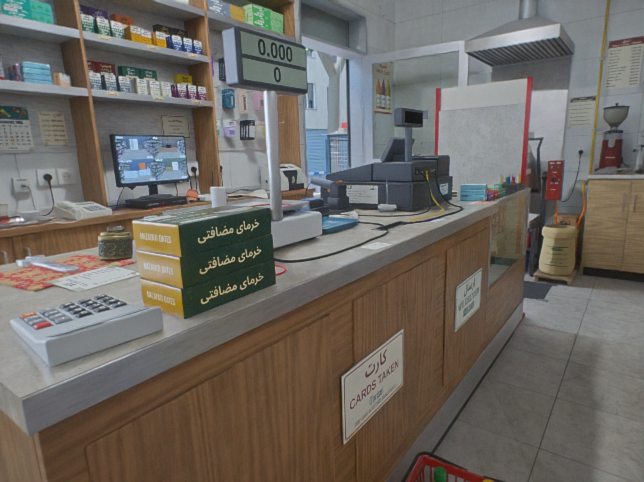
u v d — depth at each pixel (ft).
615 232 11.254
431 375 4.485
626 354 7.462
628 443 5.250
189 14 8.198
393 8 15.453
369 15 14.212
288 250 3.238
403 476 4.145
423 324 4.157
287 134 11.001
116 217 6.758
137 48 7.182
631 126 12.079
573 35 12.486
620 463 4.927
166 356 1.726
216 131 8.710
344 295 2.957
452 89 8.462
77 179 7.316
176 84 7.968
